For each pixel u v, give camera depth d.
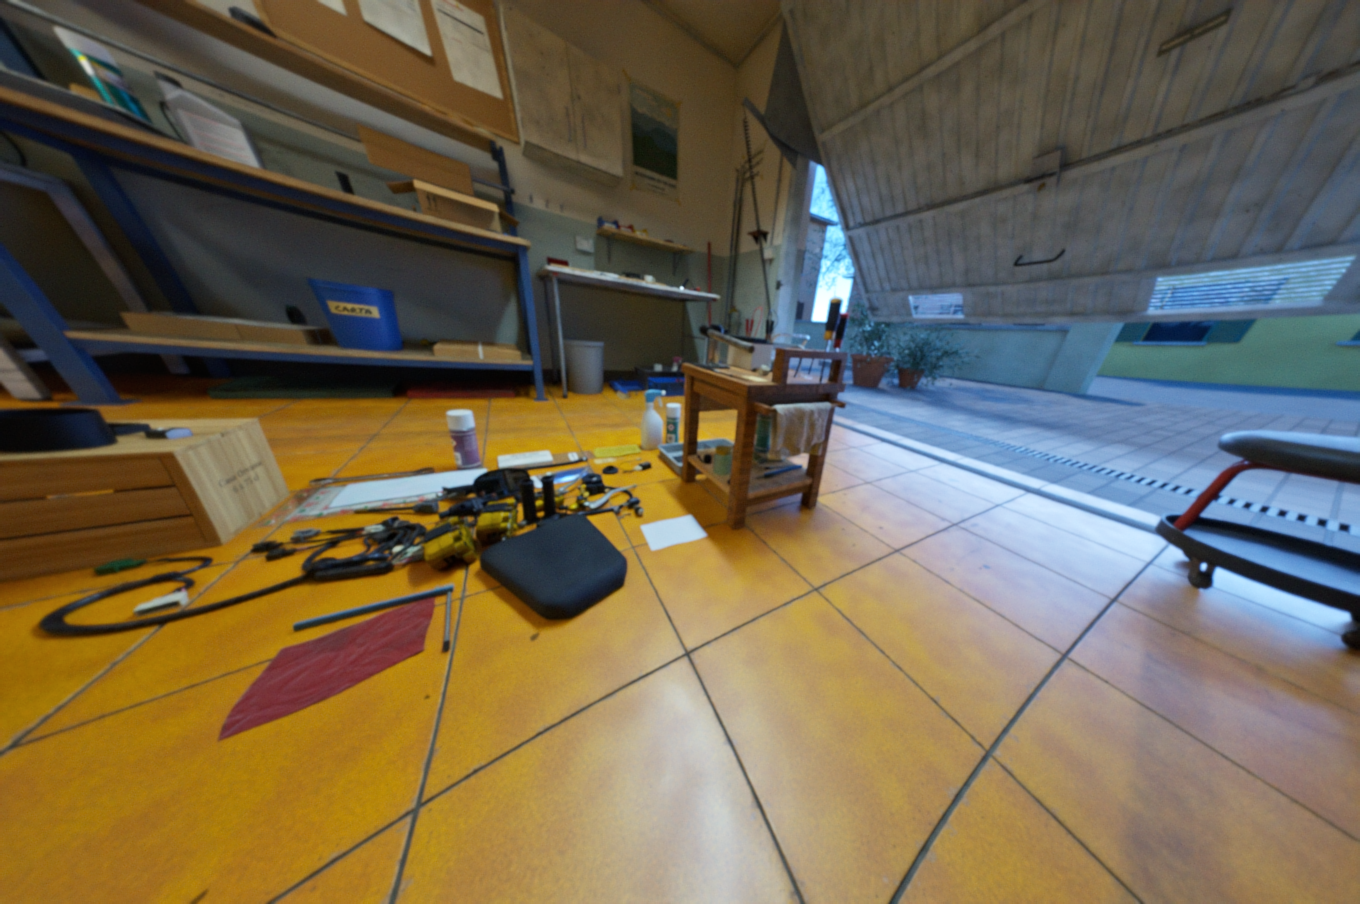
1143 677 0.700
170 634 0.630
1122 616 0.844
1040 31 1.555
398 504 0.980
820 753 0.498
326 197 1.583
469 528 0.897
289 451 1.239
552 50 2.056
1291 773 0.600
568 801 0.434
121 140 1.381
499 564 0.720
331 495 0.997
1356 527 1.507
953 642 0.701
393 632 0.622
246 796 0.451
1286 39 1.342
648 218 2.773
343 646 0.600
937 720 0.560
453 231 1.761
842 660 0.632
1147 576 1.009
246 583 0.719
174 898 0.398
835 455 1.704
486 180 2.236
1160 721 0.627
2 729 0.532
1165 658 0.751
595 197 2.547
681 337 3.240
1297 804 0.565
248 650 0.600
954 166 2.003
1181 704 0.664
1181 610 0.897
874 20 1.831
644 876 0.390
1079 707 0.621
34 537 0.725
